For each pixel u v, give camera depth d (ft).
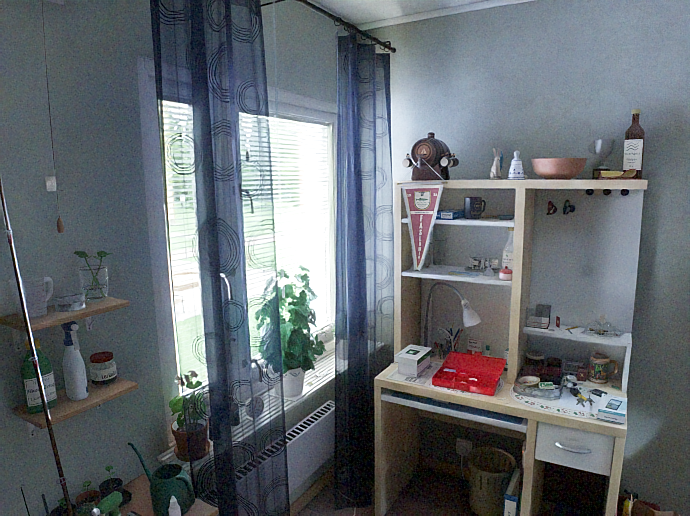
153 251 5.048
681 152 6.180
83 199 4.289
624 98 6.426
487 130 7.452
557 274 7.090
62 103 4.042
